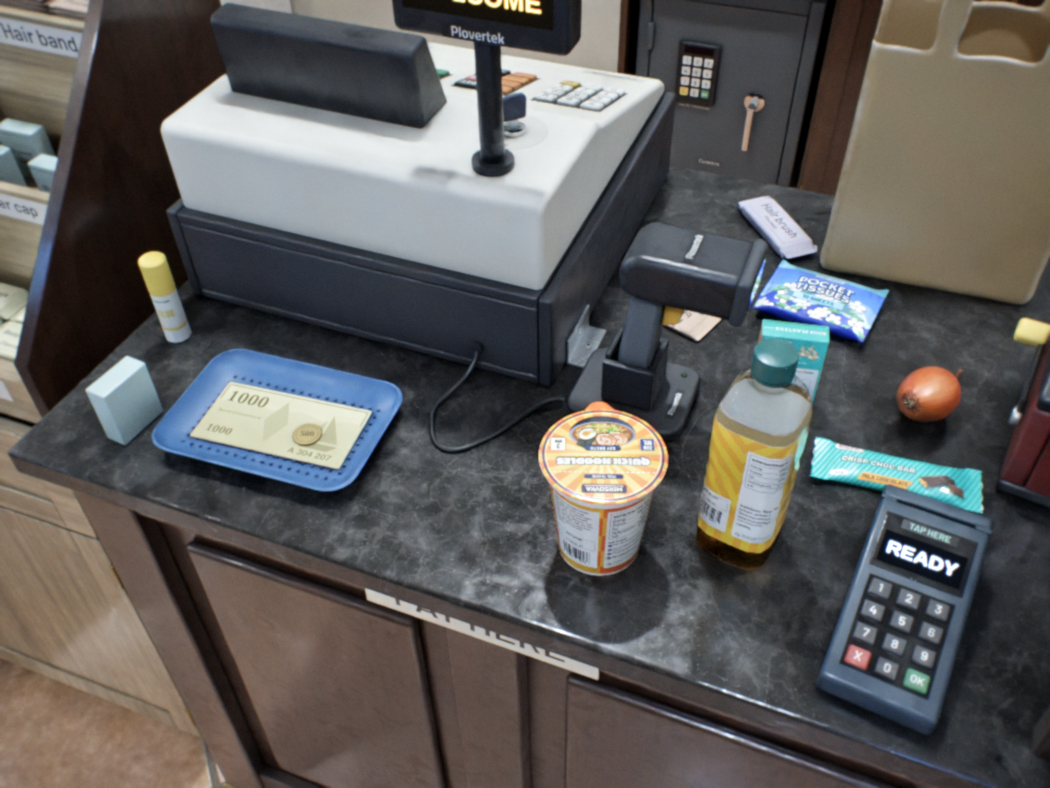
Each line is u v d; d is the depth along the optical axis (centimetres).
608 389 89.5
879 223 100.7
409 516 83.3
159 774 157.0
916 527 74.4
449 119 91.7
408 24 77.8
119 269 109.5
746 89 235.6
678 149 252.9
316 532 82.3
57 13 107.7
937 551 73.1
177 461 88.4
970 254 99.6
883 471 84.1
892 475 83.8
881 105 92.5
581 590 77.7
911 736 68.7
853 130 95.4
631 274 79.0
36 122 117.0
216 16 90.9
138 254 111.8
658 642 74.2
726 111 241.1
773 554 79.8
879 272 104.2
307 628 100.7
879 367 95.3
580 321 96.6
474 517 83.1
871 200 99.3
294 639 103.7
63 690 167.9
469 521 82.8
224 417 91.4
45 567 131.4
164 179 112.7
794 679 71.9
